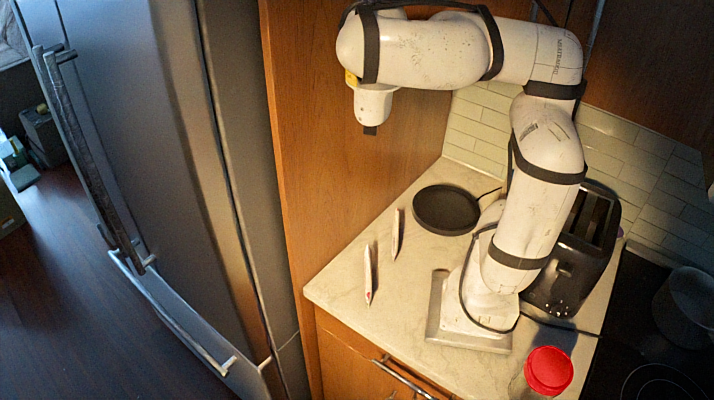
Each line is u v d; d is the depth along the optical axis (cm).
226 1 44.7
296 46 53.7
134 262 91.5
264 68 54.8
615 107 56.1
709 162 51.7
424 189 107.7
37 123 242.2
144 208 78.9
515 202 44.6
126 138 63.7
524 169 42.0
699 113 47.5
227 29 46.8
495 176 115.7
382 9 43.6
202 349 100.0
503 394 66.0
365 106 51.1
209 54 46.4
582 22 52.9
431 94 98.7
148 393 146.2
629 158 87.0
